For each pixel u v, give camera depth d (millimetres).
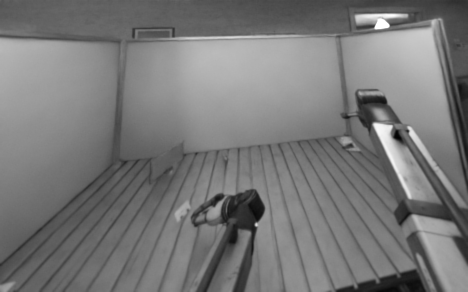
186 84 952
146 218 559
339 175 716
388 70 744
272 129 979
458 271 164
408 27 641
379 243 469
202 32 1480
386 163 283
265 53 1043
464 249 175
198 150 910
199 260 444
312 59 1079
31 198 519
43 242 501
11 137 479
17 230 485
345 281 395
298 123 1005
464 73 1827
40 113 549
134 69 928
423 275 189
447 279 161
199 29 1480
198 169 779
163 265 436
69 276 420
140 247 477
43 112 558
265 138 966
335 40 1122
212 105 954
